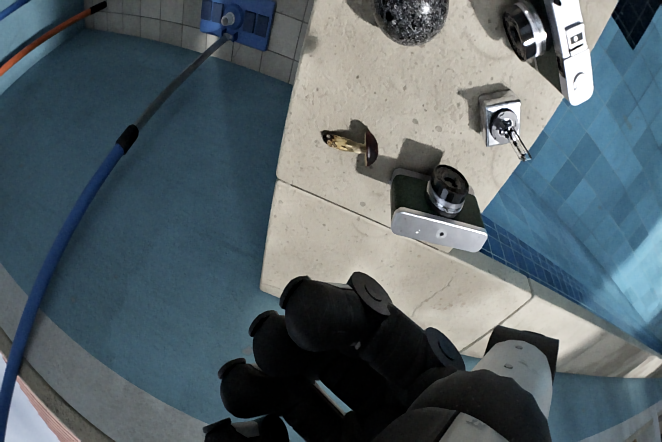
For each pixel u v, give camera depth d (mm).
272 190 716
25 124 419
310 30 226
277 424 102
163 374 375
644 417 867
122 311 391
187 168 639
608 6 135
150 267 464
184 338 427
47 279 295
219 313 484
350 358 102
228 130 782
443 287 456
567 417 650
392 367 88
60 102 538
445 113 262
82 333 324
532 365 50
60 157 459
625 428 729
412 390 84
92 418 263
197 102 803
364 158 301
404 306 508
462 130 271
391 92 258
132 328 386
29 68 517
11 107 396
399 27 163
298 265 463
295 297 77
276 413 103
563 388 723
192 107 779
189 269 503
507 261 514
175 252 508
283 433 102
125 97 682
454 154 292
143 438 299
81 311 341
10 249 273
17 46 383
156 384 359
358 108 274
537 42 154
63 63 631
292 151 318
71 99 569
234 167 708
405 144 294
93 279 385
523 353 55
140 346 378
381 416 95
